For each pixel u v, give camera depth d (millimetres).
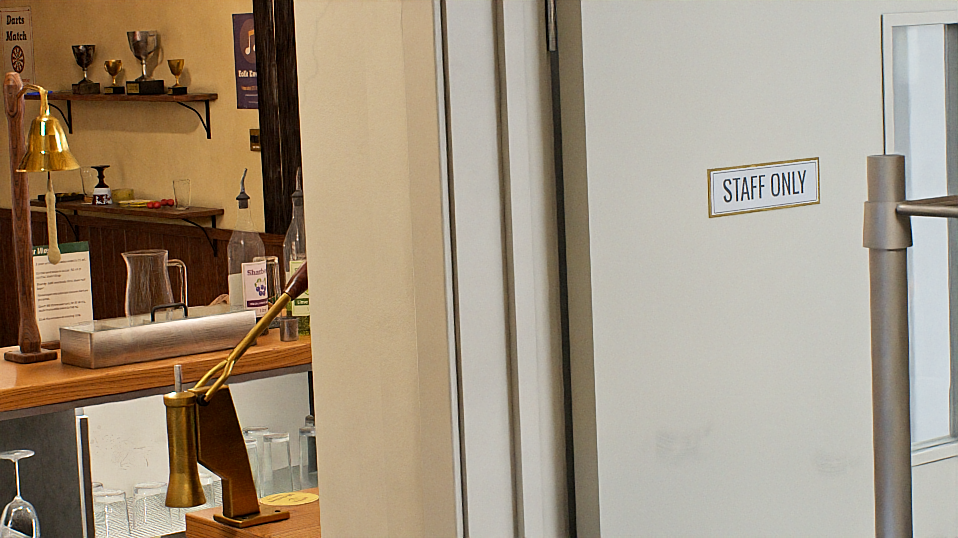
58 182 10163
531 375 2775
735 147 2918
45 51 10129
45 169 4567
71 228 10116
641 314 2829
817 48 3005
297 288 3511
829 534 3080
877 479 1530
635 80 2798
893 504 1525
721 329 2922
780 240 2982
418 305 2756
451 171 2700
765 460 2990
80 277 4960
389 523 2877
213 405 3428
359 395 2899
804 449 3037
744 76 2920
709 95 2882
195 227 9275
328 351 2943
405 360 2814
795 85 2982
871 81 3078
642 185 2817
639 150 2810
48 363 4717
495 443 2765
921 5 3134
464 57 2697
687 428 2894
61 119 10080
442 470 2753
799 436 3029
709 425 2919
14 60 10361
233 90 8965
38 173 10301
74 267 4951
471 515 2748
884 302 1510
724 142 2904
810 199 3012
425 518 2790
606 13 2761
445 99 2695
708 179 2888
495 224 2743
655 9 2812
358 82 2829
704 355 2905
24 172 4722
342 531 2961
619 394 2814
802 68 2989
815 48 3002
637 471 2842
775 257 2978
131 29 9527
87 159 9935
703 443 2914
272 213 8817
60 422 4587
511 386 2775
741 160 2926
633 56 2794
